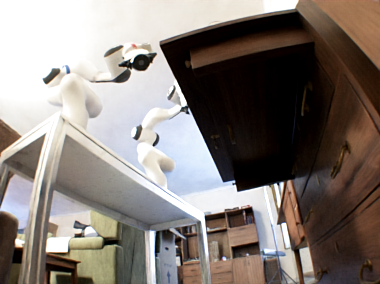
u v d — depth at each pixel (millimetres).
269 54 454
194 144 4006
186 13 2071
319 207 661
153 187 957
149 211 1259
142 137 1683
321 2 260
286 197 1340
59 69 1087
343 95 361
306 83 549
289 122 788
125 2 1892
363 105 300
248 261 4139
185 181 5183
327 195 568
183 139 3859
